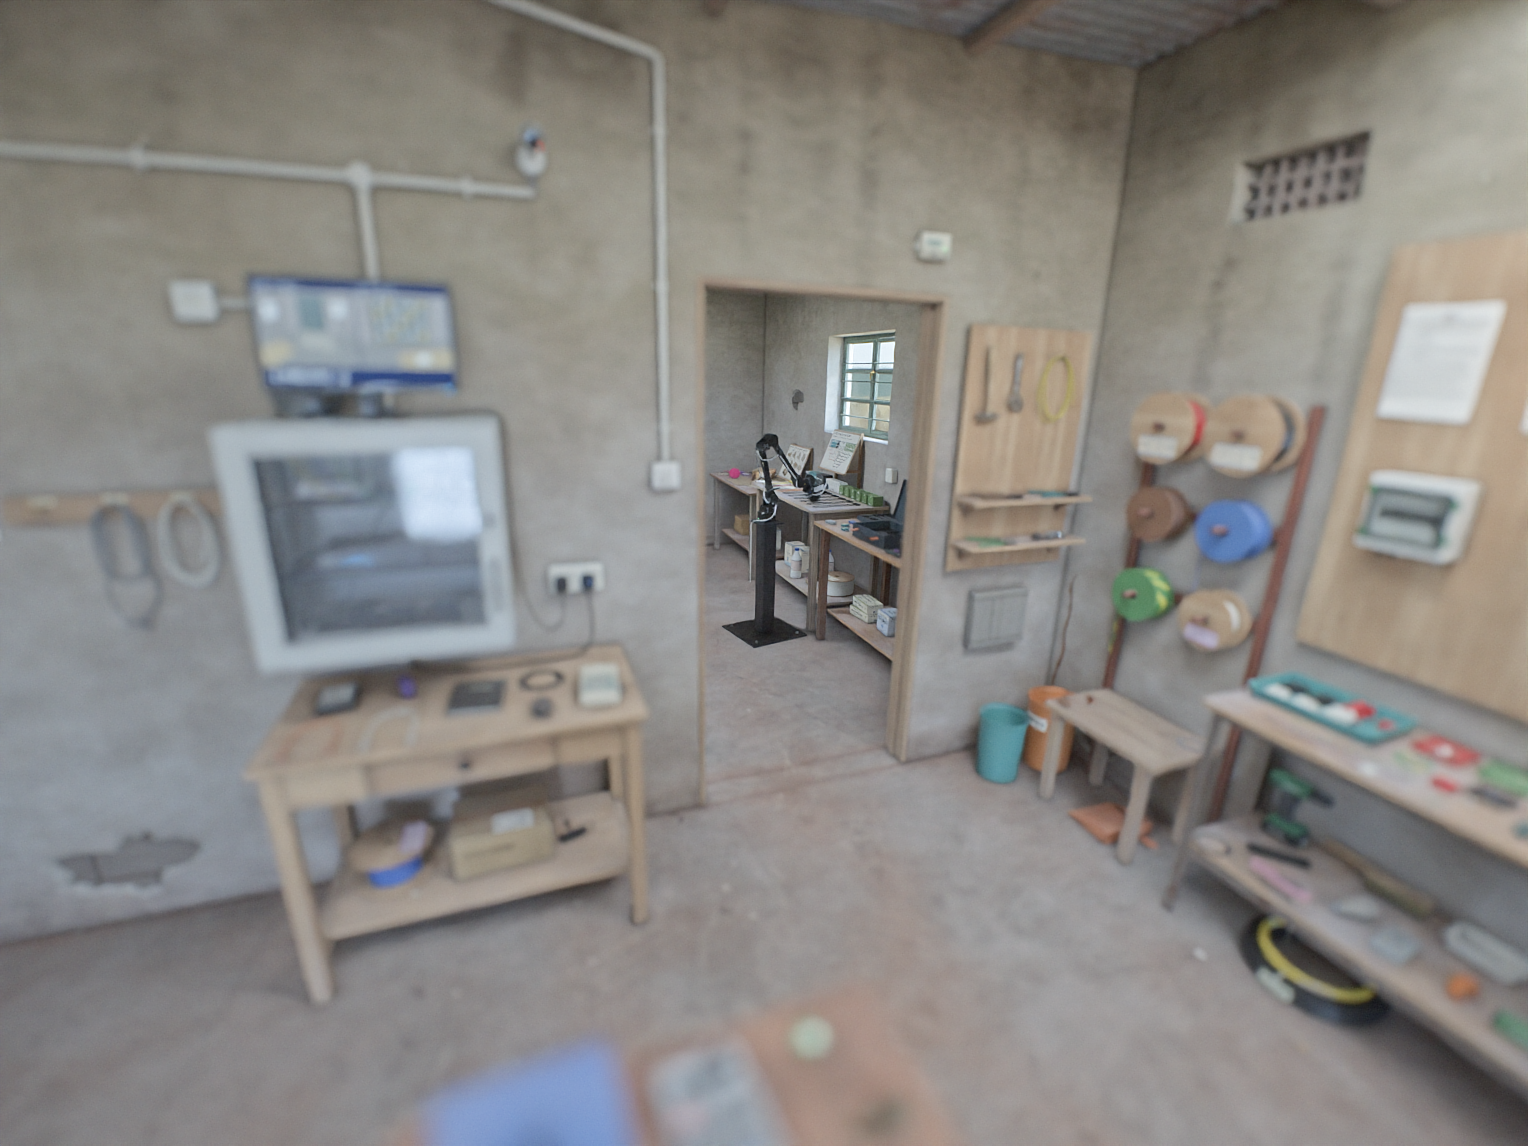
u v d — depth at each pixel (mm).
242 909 2109
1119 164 2592
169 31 1525
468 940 2032
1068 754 2994
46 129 1494
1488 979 1599
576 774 2474
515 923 2103
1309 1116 1562
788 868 2381
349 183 1740
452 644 1741
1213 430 2197
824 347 5257
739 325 6332
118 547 1774
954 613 2921
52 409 1641
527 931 2074
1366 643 1927
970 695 3098
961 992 1901
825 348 5242
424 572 2077
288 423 1584
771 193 2145
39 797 1861
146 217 1608
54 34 1452
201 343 1720
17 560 1698
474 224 1872
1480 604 1672
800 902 2225
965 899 2252
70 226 1559
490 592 1740
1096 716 2607
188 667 1916
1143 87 2490
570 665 2191
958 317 2521
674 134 1993
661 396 2181
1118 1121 1557
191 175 1618
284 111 1649
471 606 2029
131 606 1822
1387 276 1836
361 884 1998
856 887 2297
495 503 1683
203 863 2080
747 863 2401
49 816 1884
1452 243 1660
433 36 1717
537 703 1860
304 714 1831
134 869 2022
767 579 4432
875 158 2235
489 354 1980
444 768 1753
